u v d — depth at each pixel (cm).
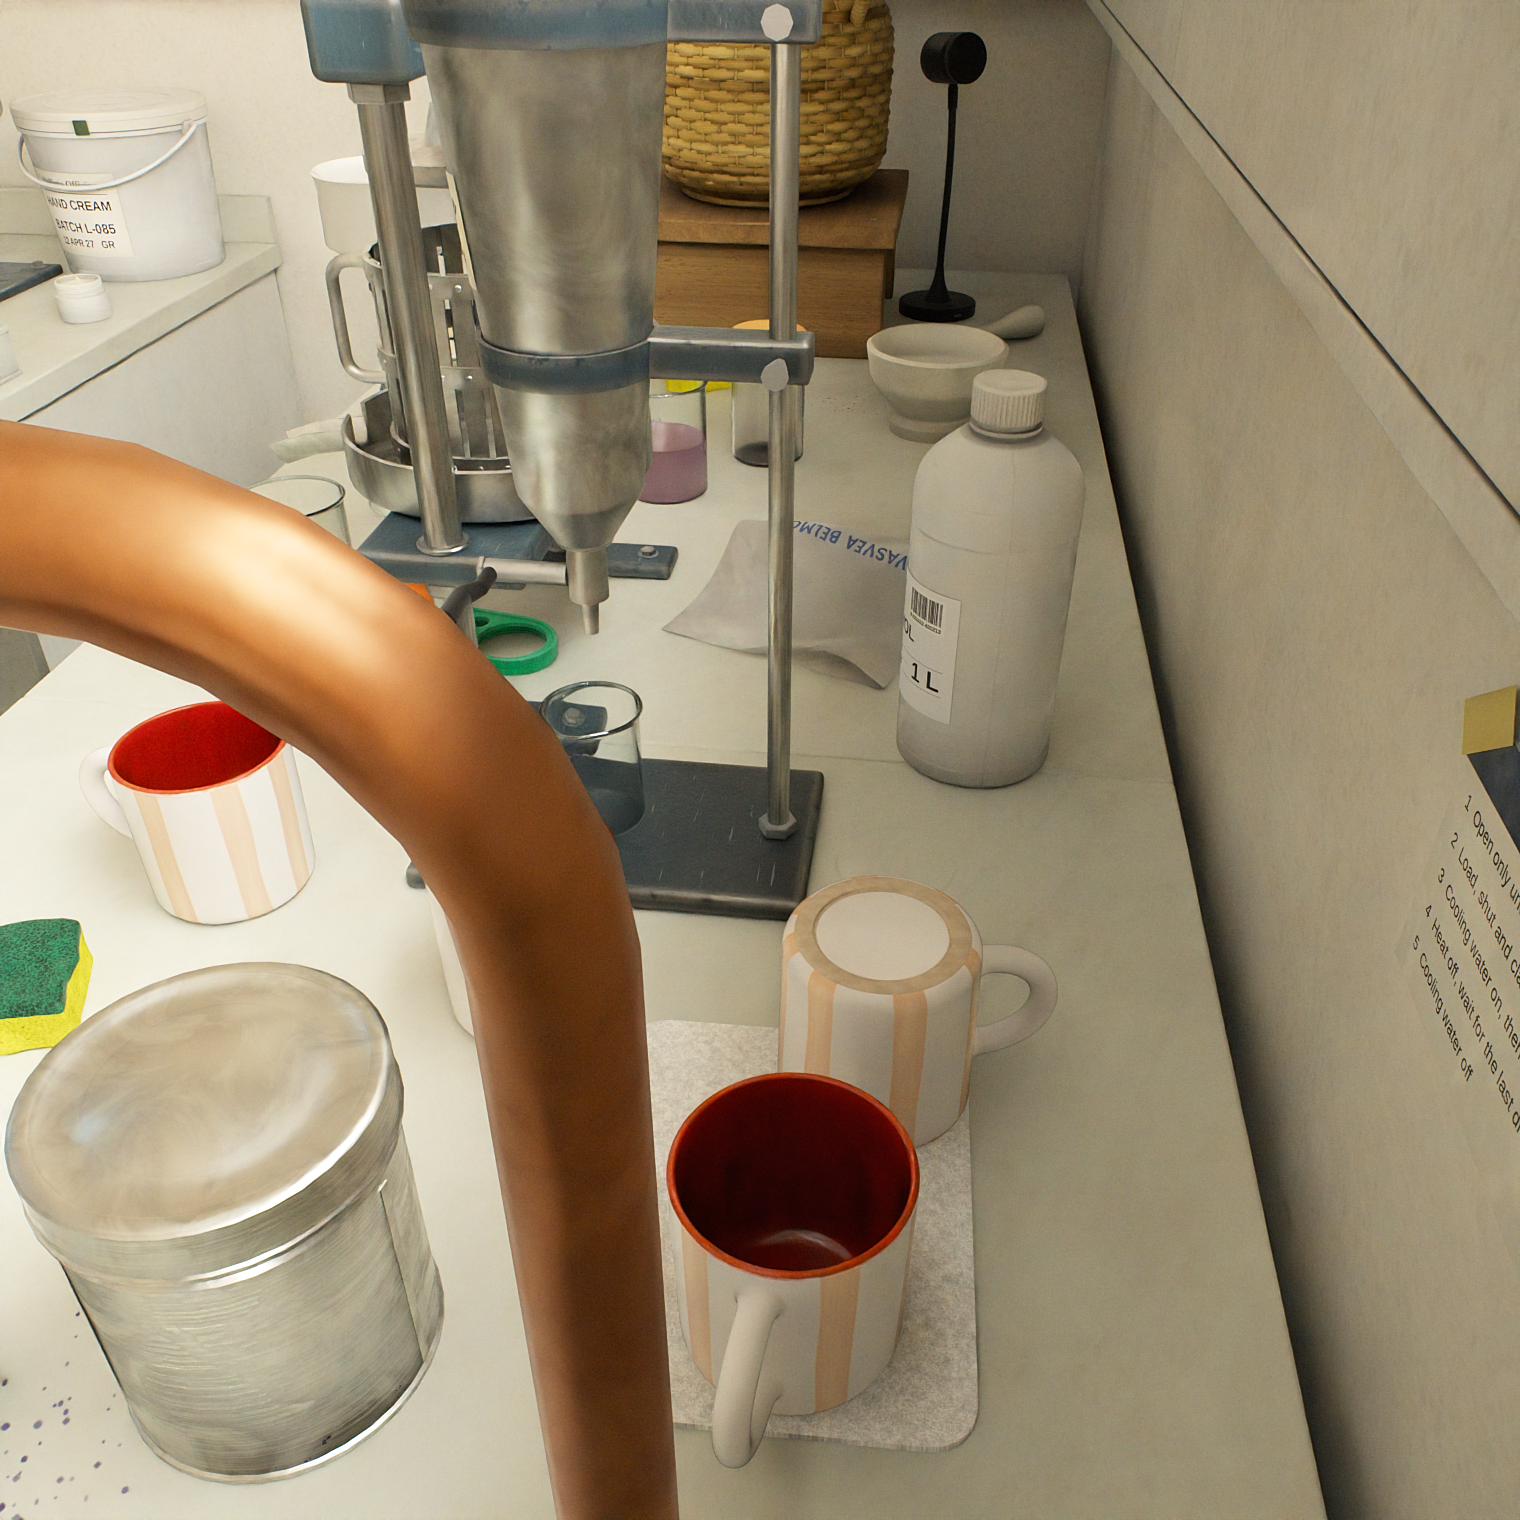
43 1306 50.5
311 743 7.6
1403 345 38.6
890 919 55.3
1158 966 66.1
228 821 64.7
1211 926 75.9
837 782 79.0
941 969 52.7
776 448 60.2
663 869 70.1
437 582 76.2
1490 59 33.8
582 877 8.3
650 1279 10.7
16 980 61.3
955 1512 44.4
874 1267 42.5
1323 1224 53.1
